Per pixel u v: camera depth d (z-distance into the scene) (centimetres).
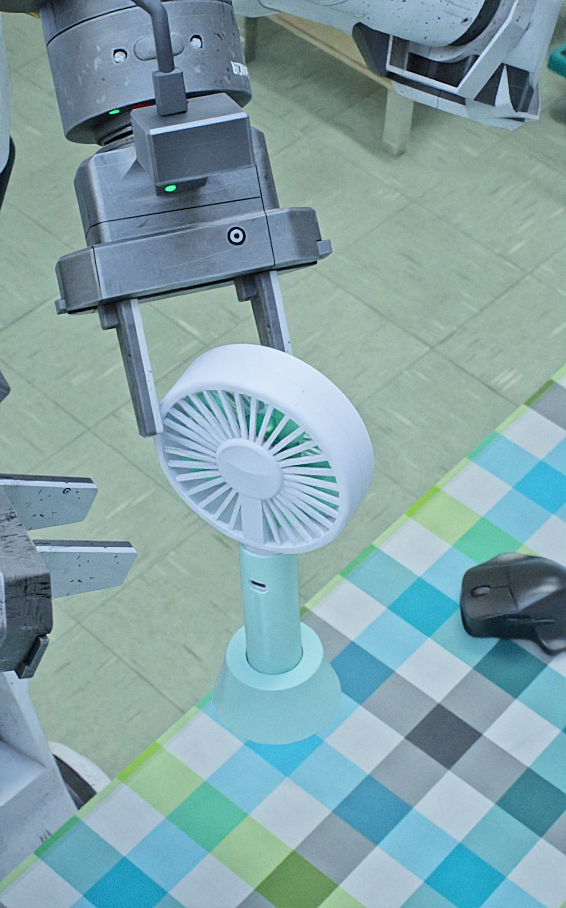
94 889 120.0
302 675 89.8
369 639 135.1
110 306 80.3
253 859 122.1
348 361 255.6
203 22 78.5
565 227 277.6
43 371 251.5
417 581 139.0
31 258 267.0
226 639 222.3
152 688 216.9
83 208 80.5
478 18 91.2
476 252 272.6
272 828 123.8
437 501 144.5
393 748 128.7
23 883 120.0
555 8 95.3
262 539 83.6
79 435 243.8
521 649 135.1
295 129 290.5
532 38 93.6
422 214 277.9
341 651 134.2
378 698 131.5
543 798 126.4
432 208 279.0
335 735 129.2
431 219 277.2
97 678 217.5
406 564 140.1
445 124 293.4
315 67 302.2
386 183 282.5
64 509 79.3
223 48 79.1
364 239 273.3
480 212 278.9
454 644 135.1
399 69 95.2
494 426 248.6
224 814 124.4
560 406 152.3
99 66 77.8
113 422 245.7
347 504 79.5
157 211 79.1
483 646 135.1
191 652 220.8
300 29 282.4
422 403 250.8
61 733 212.0
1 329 256.7
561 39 311.5
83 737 211.7
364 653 134.2
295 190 280.2
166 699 215.9
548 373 256.0
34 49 302.2
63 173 280.5
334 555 232.0
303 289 265.2
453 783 127.0
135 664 219.1
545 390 153.4
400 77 97.9
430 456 244.3
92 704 214.9
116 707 214.8
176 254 78.9
